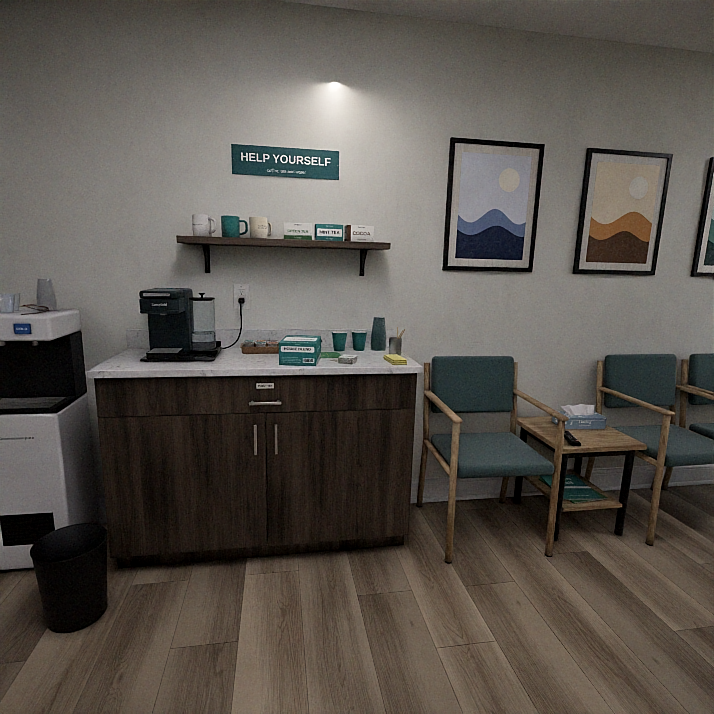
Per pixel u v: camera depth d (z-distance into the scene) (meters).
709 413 2.828
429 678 1.474
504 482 2.552
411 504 2.558
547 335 2.539
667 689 1.456
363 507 2.021
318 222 2.215
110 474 1.807
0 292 2.046
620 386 2.533
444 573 1.985
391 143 2.200
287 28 2.030
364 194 2.225
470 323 2.449
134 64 1.960
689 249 2.581
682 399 2.658
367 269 2.300
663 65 2.347
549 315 2.517
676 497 2.713
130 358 1.933
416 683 1.455
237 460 1.883
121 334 2.166
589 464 2.632
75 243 2.057
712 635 1.679
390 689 1.432
